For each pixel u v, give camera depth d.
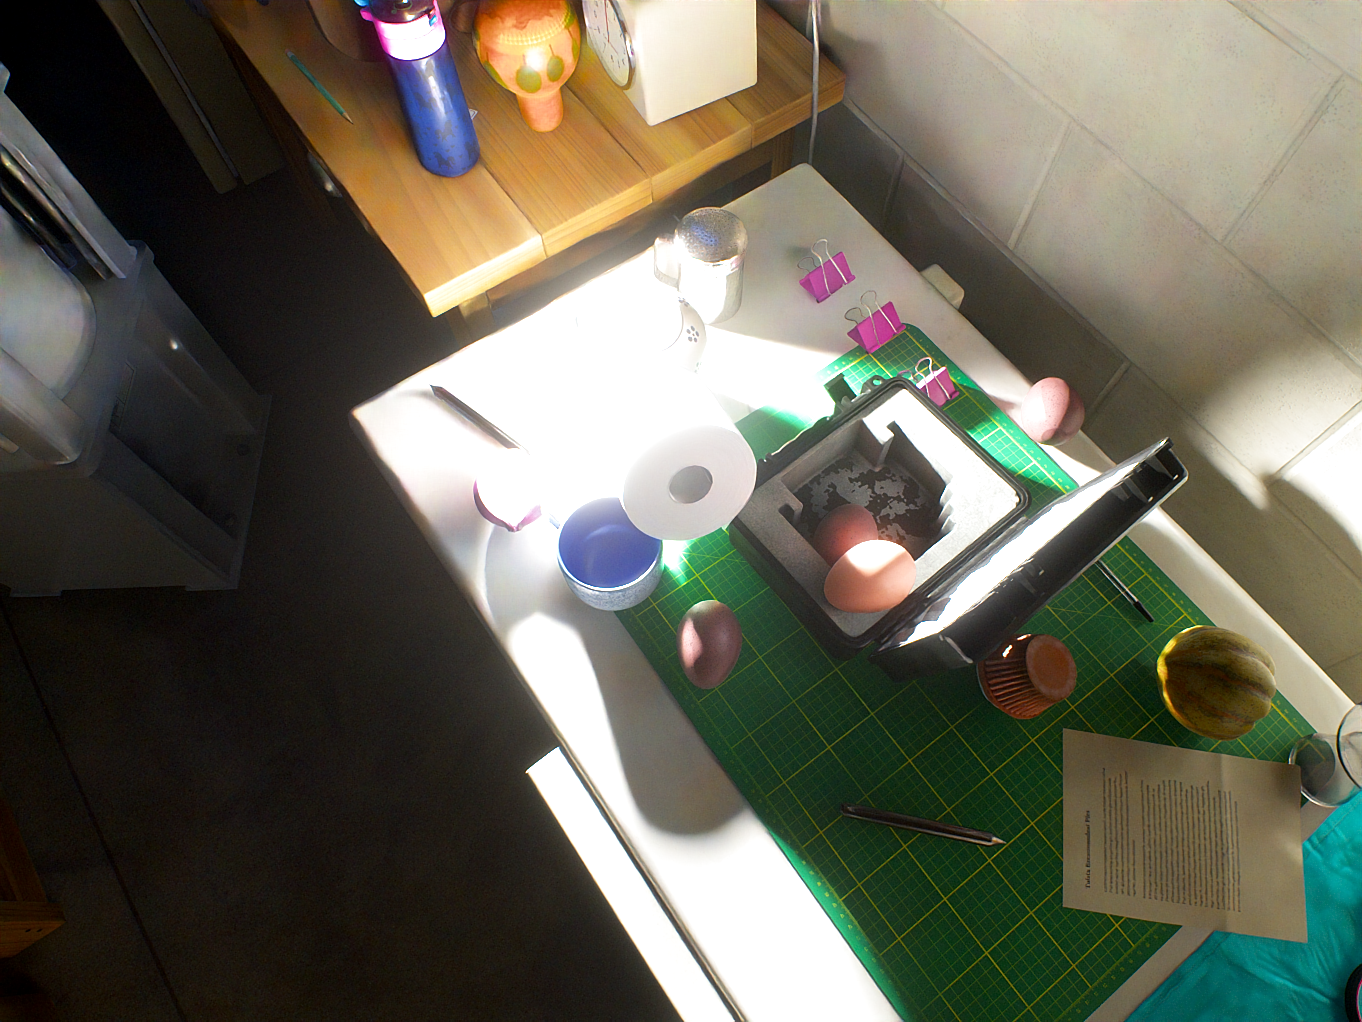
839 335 0.982
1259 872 0.761
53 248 1.408
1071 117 0.929
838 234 1.040
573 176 1.065
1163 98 0.825
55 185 1.268
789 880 0.753
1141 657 0.837
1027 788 0.786
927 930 0.737
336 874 1.542
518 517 0.838
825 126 1.280
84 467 1.307
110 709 1.645
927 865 0.758
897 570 0.730
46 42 2.359
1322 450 0.893
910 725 0.805
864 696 0.815
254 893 1.526
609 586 0.845
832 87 1.148
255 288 2.040
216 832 1.564
